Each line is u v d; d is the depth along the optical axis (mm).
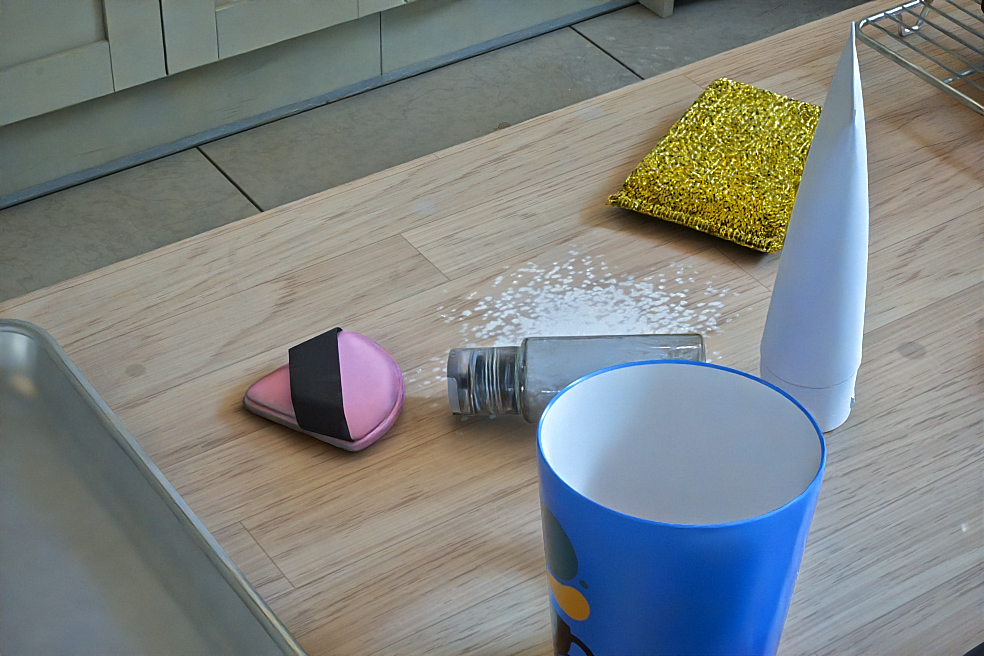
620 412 660
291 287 863
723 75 1011
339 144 2627
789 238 753
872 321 853
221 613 699
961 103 995
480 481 768
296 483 765
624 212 913
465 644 701
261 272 871
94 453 766
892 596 724
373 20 2686
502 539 743
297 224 901
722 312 856
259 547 737
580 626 626
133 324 841
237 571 693
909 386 819
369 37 2698
